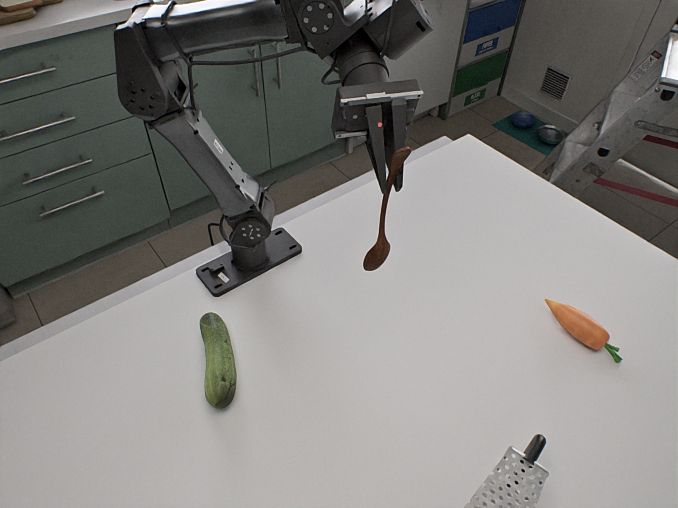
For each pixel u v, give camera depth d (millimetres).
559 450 719
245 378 787
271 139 2062
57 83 1458
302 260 958
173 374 789
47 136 1526
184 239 2075
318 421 741
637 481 692
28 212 1628
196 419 740
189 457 702
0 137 1451
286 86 1953
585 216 1058
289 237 985
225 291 897
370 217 1044
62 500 662
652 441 730
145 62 635
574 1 2361
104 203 1772
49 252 1755
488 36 2535
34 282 1864
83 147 1612
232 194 802
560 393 779
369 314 875
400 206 1069
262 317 866
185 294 897
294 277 929
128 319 859
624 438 733
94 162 1663
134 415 742
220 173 777
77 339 830
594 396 777
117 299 891
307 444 717
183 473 687
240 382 782
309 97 2054
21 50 1358
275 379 786
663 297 913
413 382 787
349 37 646
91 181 1695
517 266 958
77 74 1476
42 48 1385
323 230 1015
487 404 764
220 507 659
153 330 844
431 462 703
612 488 685
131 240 2015
